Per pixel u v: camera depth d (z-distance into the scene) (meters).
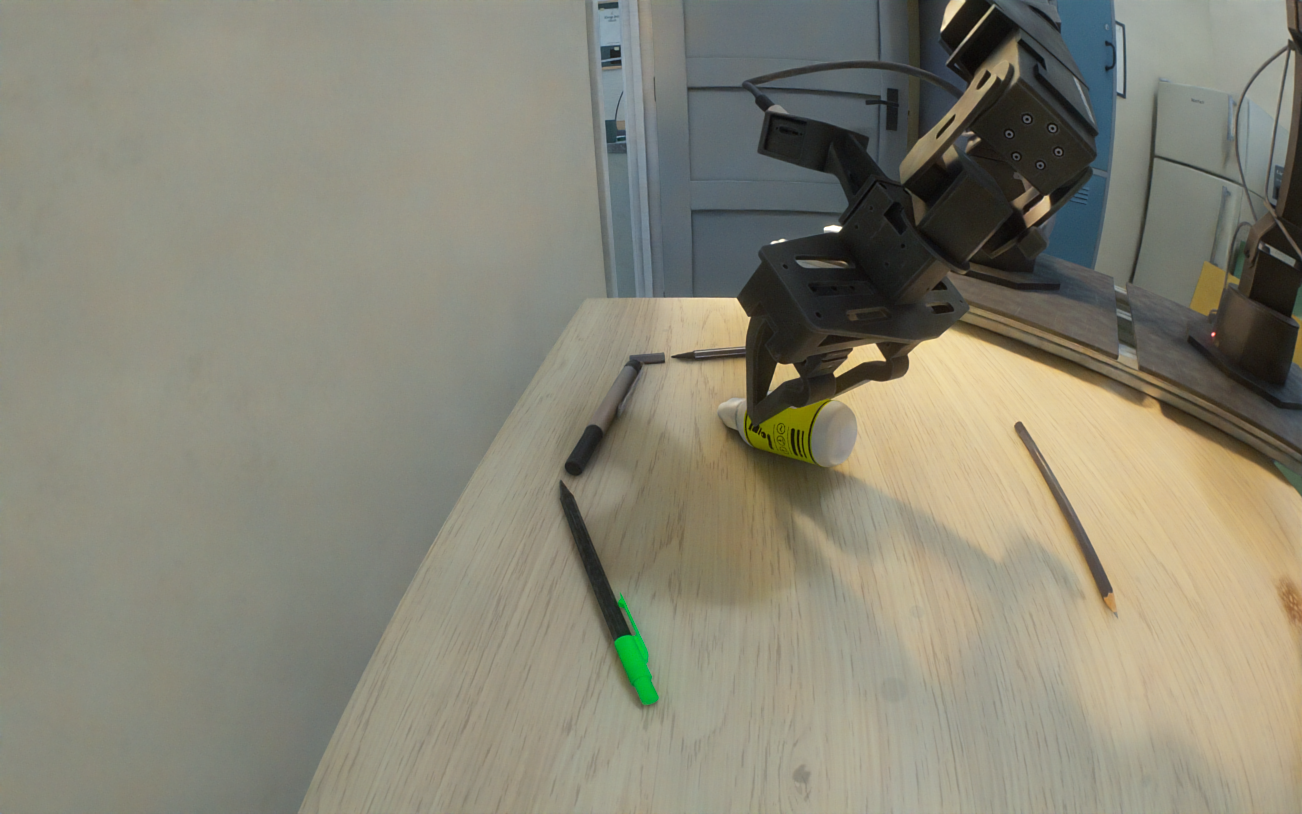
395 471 0.283
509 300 0.464
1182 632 0.124
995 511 0.236
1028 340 0.413
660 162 1.579
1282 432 0.171
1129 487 0.226
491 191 0.408
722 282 1.786
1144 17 0.957
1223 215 0.878
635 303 0.541
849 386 0.272
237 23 0.121
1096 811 0.076
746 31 1.334
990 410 0.324
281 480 0.186
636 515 0.263
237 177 0.149
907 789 0.119
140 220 0.103
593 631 0.199
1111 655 0.136
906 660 0.169
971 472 0.268
